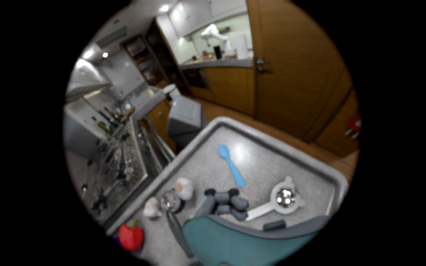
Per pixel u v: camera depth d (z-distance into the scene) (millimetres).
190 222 53
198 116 891
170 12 1023
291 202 160
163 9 863
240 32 1056
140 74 2116
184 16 1002
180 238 147
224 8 677
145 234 187
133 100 1341
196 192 261
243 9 594
